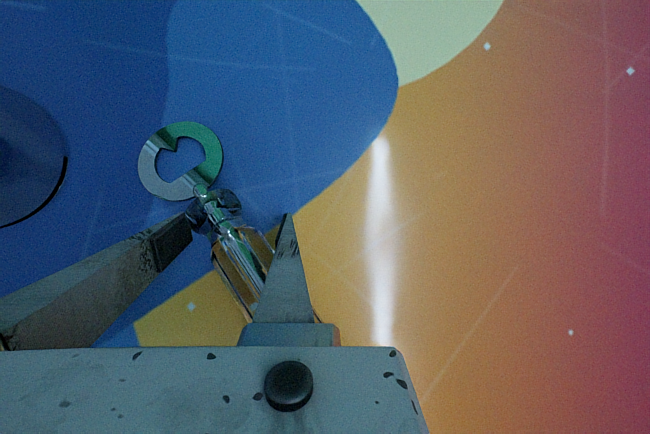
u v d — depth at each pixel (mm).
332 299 157
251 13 162
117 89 157
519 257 163
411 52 166
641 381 163
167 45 159
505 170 165
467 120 166
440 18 167
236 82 160
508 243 163
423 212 162
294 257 97
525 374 160
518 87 168
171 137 153
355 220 160
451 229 162
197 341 153
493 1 169
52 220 152
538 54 169
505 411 159
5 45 155
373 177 161
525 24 170
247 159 158
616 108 170
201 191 141
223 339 153
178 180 147
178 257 154
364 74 164
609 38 172
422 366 158
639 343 164
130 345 151
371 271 159
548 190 166
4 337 64
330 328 60
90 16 158
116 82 157
